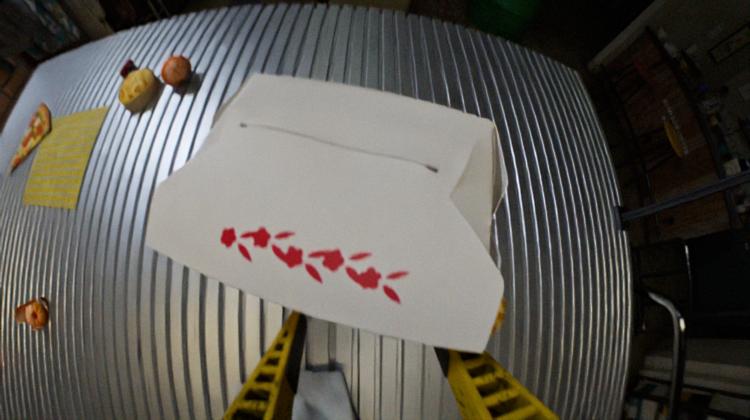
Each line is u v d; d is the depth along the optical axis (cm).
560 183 43.5
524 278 37.8
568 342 35.3
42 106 27.0
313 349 29.8
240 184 6.4
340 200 6.4
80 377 19.4
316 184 6.5
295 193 6.4
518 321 34.9
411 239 6.2
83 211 27.1
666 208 31.6
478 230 6.9
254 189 6.4
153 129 33.1
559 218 41.1
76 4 38.8
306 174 6.6
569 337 35.6
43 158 26.0
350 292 6.1
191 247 6.3
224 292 30.7
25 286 19.4
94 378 20.4
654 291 35.8
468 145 8.0
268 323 29.7
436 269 6.1
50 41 32.2
